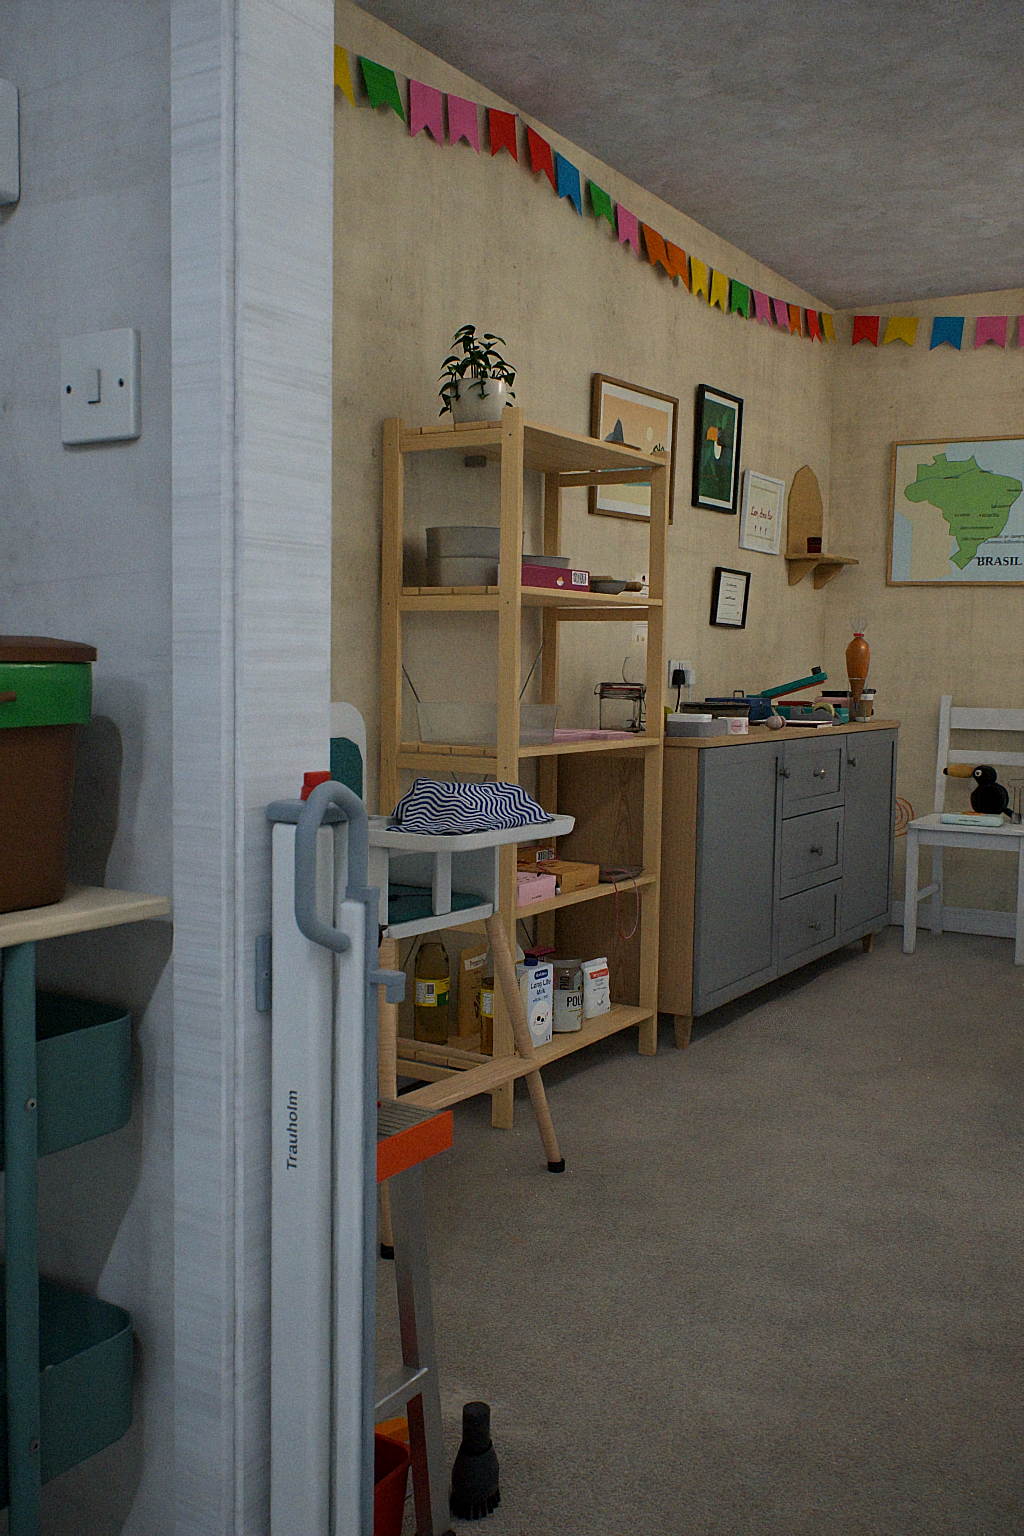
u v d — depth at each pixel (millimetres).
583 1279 2272
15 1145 998
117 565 1144
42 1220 1238
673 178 3952
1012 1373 1991
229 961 1092
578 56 3164
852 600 5425
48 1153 1047
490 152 3376
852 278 4947
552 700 3661
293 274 1104
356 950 1085
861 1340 2082
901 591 5324
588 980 3448
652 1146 2900
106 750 1163
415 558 3208
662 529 3469
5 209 1191
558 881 3200
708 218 4304
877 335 5289
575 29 3029
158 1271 1165
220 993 1091
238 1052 1102
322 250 1131
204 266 1058
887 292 5126
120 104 1114
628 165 3854
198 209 1058
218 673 1073
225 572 1067
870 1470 1746
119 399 1120
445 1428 1826
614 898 3663
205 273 1058
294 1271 1112
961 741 5237
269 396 1088
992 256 4657
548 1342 2061
